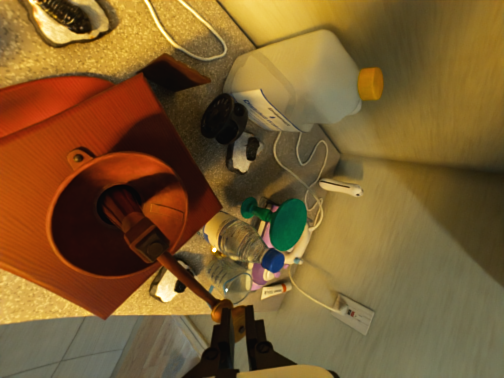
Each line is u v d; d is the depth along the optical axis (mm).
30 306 295
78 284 210
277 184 612
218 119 384
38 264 186
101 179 201
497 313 453
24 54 249
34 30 251
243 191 533
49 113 261
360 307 608
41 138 173
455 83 360
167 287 416
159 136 240
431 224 580
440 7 274
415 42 326
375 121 568
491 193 525
